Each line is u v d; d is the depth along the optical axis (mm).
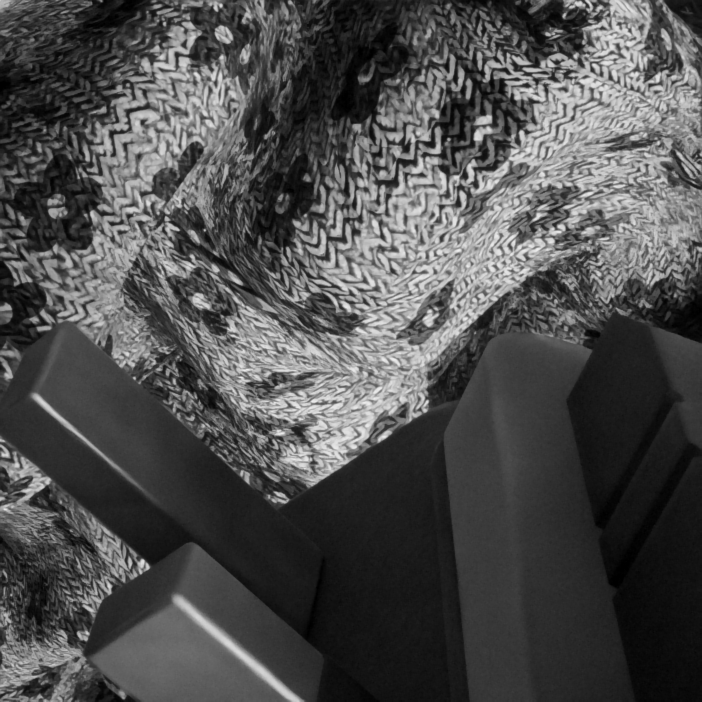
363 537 106
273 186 154
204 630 75
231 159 156
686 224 174
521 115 139
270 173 154
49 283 155
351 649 98
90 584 211
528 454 74
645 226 173
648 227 173
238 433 194
